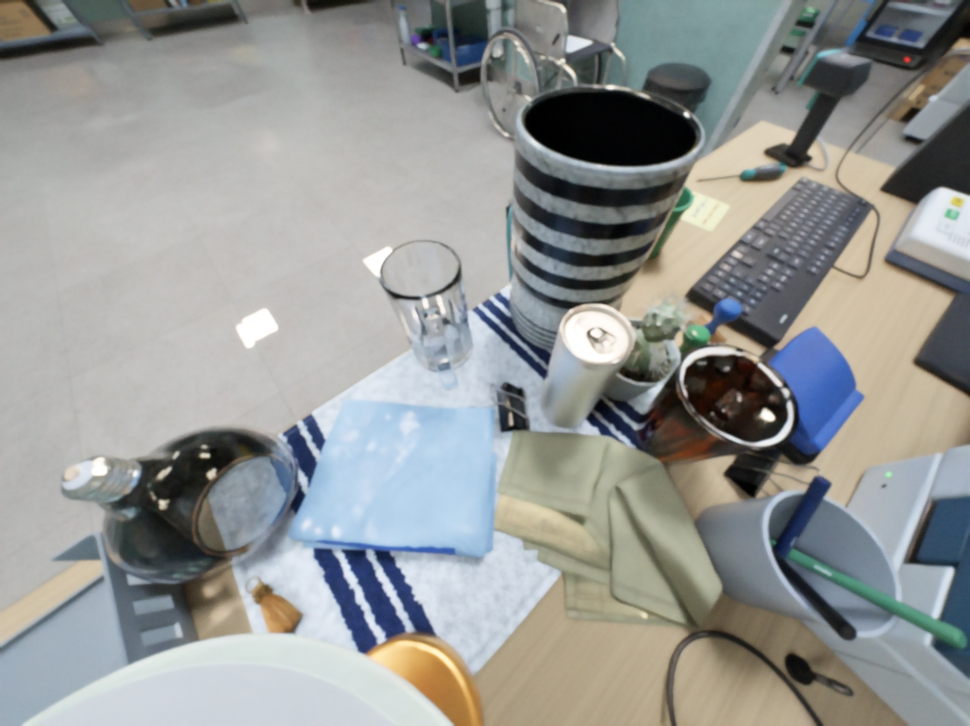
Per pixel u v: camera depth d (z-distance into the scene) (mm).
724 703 240
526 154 227
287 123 2362
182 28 3617
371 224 1723
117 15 3435
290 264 1550
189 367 1234
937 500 247
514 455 332
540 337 377
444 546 272
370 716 77
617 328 240
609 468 322
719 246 526
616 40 1959
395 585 274
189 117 2401
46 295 1428
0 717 230
